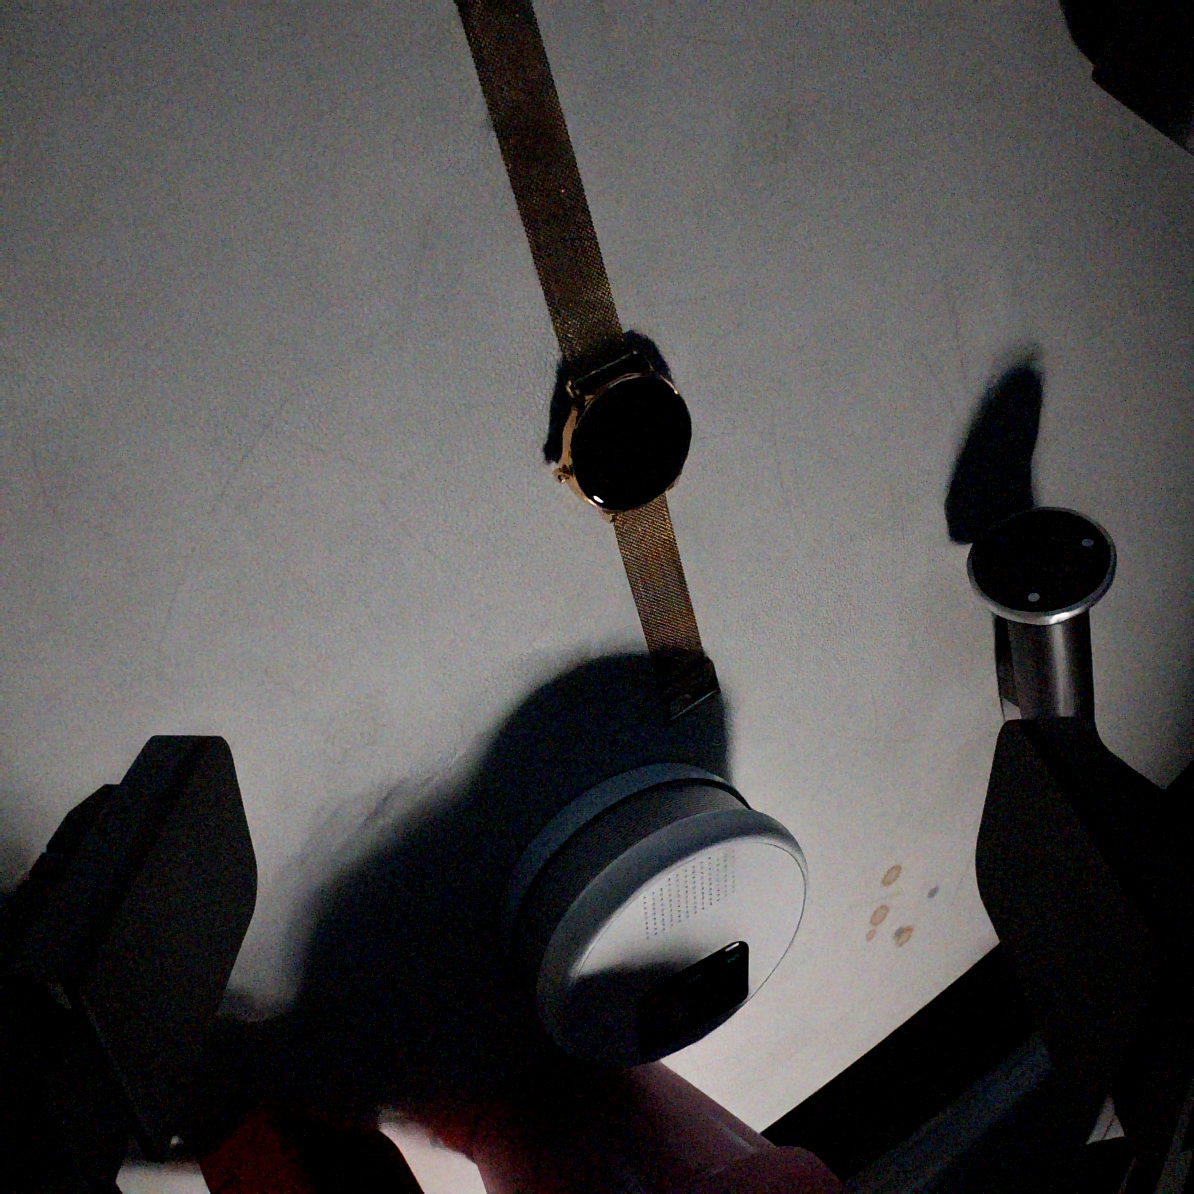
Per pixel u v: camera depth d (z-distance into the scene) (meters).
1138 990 0.068
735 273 0.295
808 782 0.416
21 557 0.223
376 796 0.306
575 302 0.272
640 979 0.332
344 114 0.221
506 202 0.251
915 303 0.338
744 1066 0.496
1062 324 0.386
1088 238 0.374
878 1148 2.200
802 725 0.398
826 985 0.502
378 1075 0.358
